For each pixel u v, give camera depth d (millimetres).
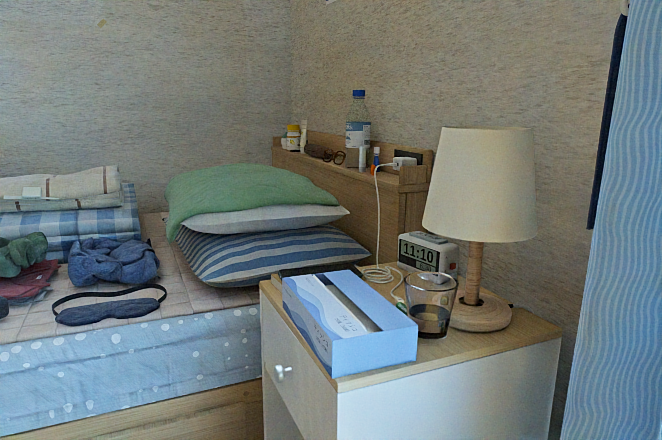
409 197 1047
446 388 652
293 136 1735
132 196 1431
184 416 943
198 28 1726
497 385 692
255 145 1908
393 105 1203
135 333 881
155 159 1769
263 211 1020
